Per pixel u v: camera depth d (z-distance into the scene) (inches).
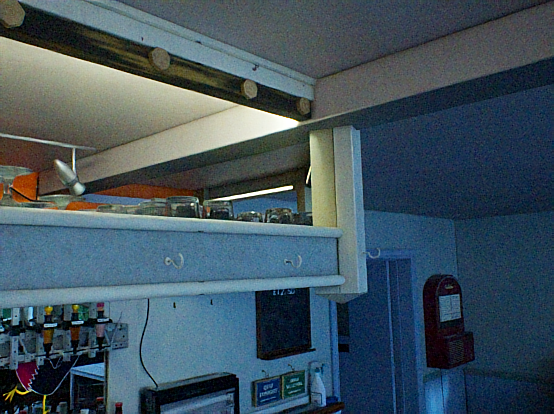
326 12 36.18
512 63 36.76
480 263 200.33
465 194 134.27
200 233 37.85
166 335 105.04
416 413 173.99
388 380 179.75
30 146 71.41
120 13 34.31
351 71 46.17
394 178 106.21
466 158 88.05
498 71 37.47
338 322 305.03
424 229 189.53
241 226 39.98
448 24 38.53
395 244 173.63
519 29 36.59
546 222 185.45
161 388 98.73
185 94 52.12
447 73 40.02
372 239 163.75
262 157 82.56
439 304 181.94
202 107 56.41
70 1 31.91
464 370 200.74
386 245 169.45
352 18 37.16
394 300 182.35
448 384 191.16
